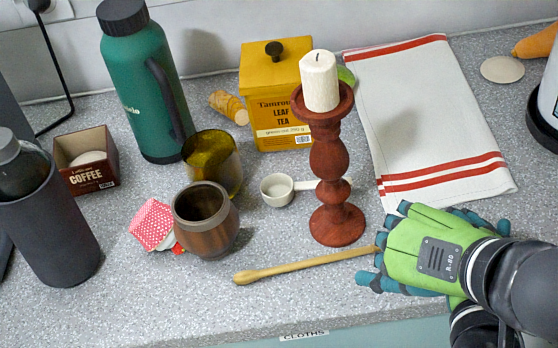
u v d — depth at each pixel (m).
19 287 0.930
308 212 0.948
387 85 1.104
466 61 1.120
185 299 0.878
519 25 1.161
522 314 0.506
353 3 1.113
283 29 1.139
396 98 1.079
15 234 0.827
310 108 0.753
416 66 1.126
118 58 0.907
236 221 0.881
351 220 0.907
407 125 1.034
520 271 0.516
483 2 1.129
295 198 0.969
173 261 0.923
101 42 0.926
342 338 0.903
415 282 0.628
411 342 0.924
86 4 1.079
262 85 0.940
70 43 1.129
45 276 0.890
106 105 1.176
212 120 1.110
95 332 0.863
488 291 0.554
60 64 1.158
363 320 0.841
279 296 0.861
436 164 0.972
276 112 0.978
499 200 0.915
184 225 0.845
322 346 0.915
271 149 1.033
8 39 1.115
